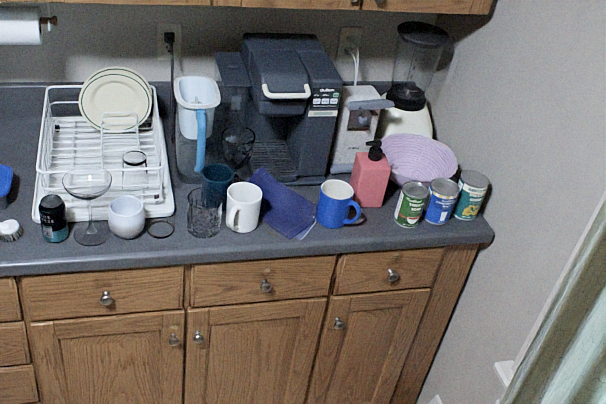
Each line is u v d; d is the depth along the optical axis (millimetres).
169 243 1500
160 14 1768
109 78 1663
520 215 1600
